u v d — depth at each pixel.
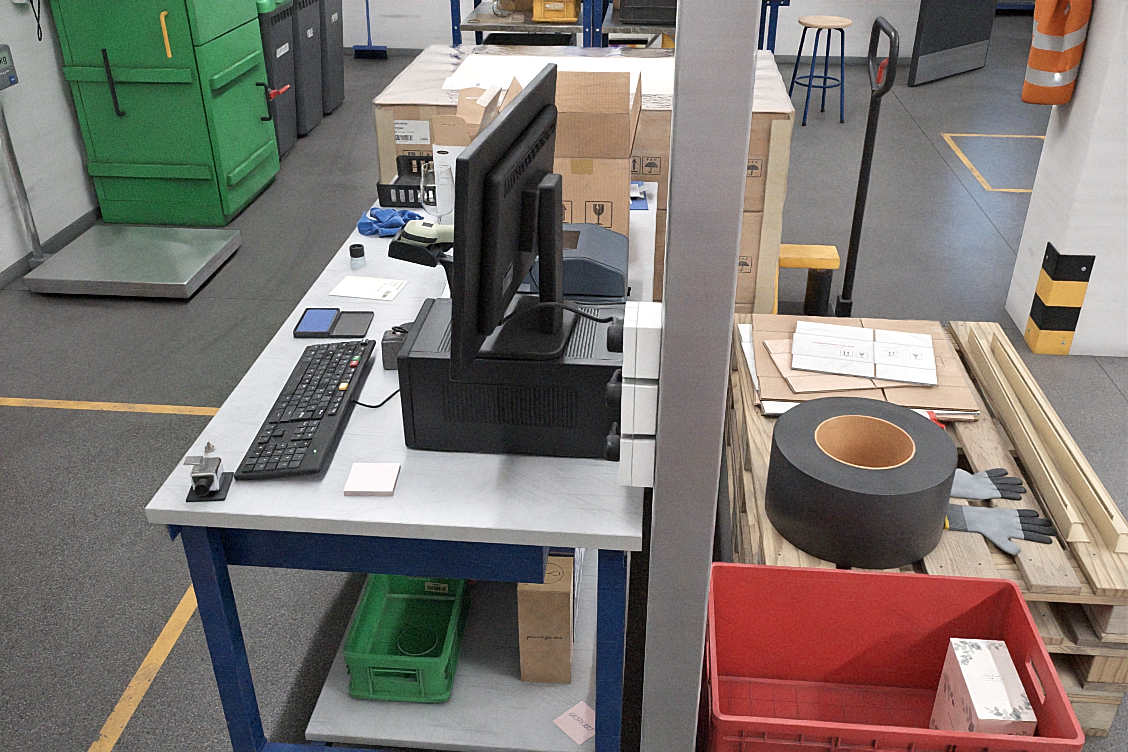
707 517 1.447
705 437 1.380
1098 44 3.340
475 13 4.678
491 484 1.589
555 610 1.897
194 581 1.656
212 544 1.628
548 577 1.907
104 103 4.660
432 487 1.583
